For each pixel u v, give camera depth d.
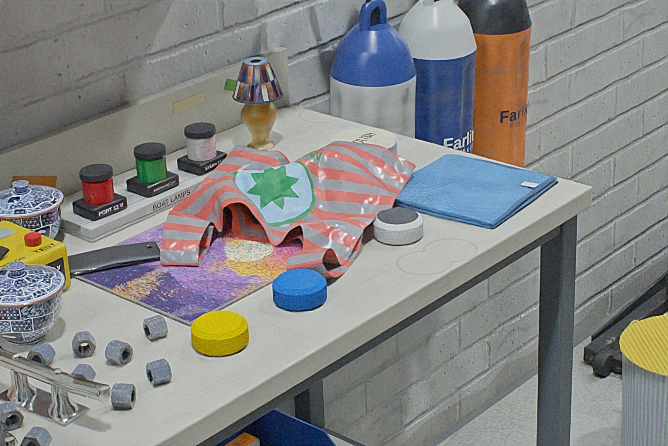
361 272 1.903
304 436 2.472
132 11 2.202
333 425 2.858
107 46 2.182
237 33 2.384
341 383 2.844
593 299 3.541
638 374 2.943
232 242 1.993
